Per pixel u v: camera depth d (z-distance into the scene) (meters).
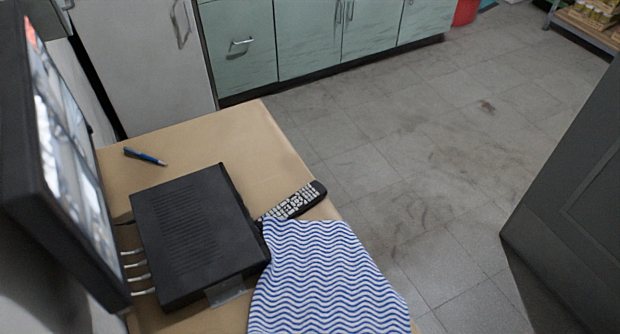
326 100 2.434
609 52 2.635
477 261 1.740
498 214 1.901
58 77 0.708
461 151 2.166
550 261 1.594
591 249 1.404
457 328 1.553
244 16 1.984
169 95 2.089
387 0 2.334
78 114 0.761
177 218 0.926
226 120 1.220
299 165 1.105
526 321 1.572
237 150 1.139
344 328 0.812
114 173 1.081
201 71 2.081
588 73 2.633
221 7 1.898
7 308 0.406
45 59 0.658
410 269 1.713
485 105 2.414
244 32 2.043
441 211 1.910
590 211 1.358
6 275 0.430
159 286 0.819
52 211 0.408
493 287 1.663
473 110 2.385
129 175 1.077
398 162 2.110
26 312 0.441
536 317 1.583
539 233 1.597
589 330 1.532
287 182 1.065
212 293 0.850
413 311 1.595
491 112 2.374
